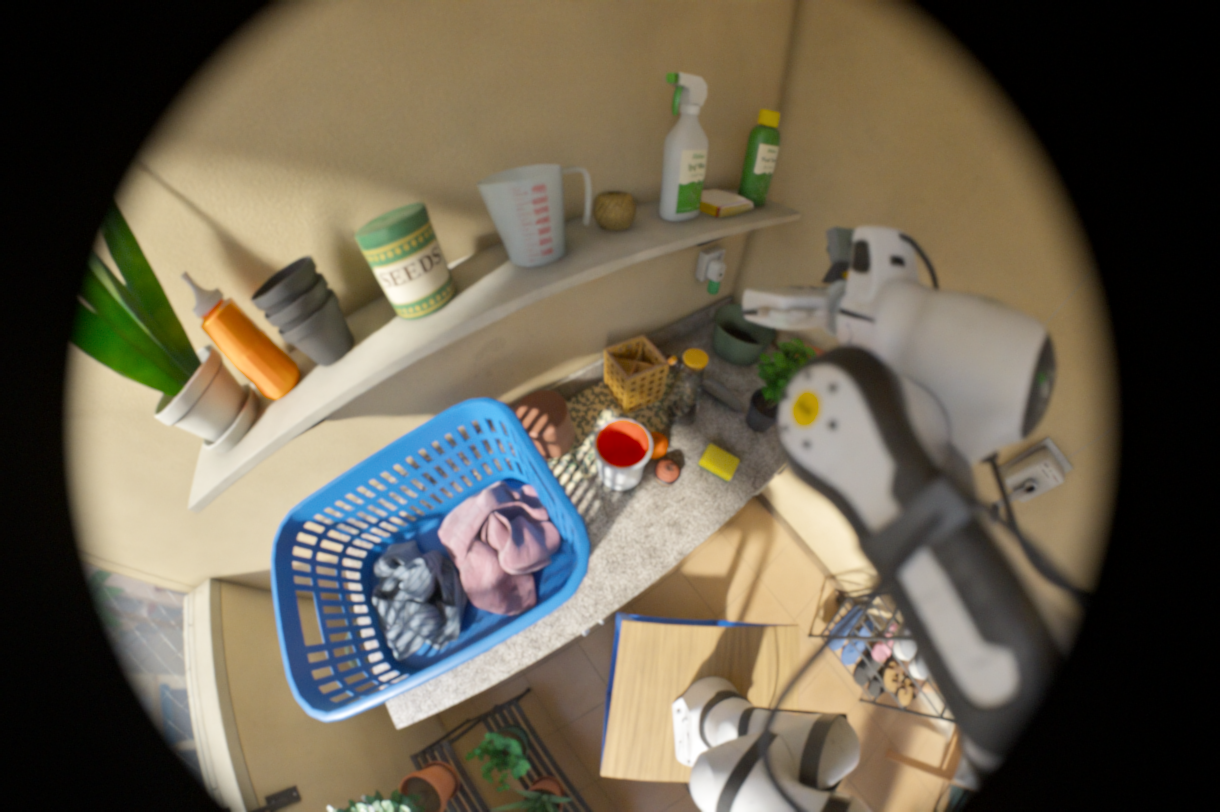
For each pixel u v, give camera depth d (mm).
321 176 237
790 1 254
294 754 347
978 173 231
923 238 406
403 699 450
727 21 285
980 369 102
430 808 434
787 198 648
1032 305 246
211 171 140
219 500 382
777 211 544
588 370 841
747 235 820
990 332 94
